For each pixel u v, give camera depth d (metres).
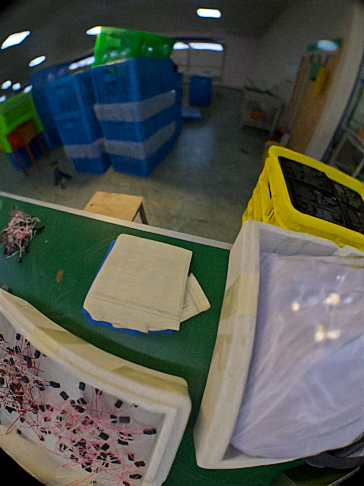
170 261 0.277
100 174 1.664
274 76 2.470
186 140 2.174
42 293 0.239
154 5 1.593
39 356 0.156
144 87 1.038
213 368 0.178
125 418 0.102
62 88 0.840
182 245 0.320
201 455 0.070
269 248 0.261
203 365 0.201
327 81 0.799
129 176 1.636
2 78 2.173
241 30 3.344
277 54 2.088
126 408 0.138
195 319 0.243
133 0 1.166
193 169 1.735
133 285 0.246
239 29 3.271
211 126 2.593
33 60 2.643
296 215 0.277
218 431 0.089
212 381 0.158
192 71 6.340
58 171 1.436
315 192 0.358
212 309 0.253
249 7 1.388
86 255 0.296
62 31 1.561
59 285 0.254
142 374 0.157
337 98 0.780
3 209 0.363
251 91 1.984
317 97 1.035
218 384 0.133
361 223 0.329
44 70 1.078
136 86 0.907
